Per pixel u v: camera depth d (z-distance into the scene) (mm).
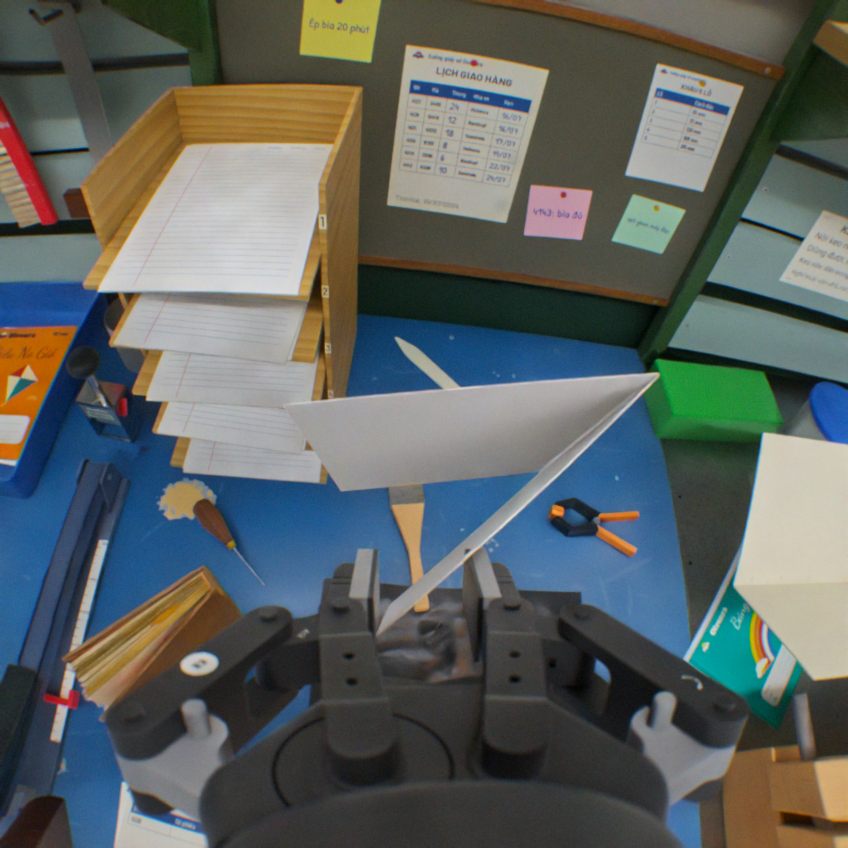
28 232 709
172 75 485
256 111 512
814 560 544
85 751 460
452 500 671
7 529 581
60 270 725
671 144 536
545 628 140
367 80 511
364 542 631
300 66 496
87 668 340
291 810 54
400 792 53
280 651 131
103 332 767
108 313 678
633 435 751
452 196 633
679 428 729
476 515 663
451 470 315
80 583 551
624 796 76
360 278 794
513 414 214
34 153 593
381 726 86
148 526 612
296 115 517
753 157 511
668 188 587
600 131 539
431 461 285
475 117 542
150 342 465
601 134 542
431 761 88
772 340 761
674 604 618
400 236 689
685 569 644
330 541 628
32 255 696
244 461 662
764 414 723
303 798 78
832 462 530
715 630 597
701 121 503
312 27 457
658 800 75
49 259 705
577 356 822
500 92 513
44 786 425
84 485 574
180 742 95
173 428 591
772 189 545
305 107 509
